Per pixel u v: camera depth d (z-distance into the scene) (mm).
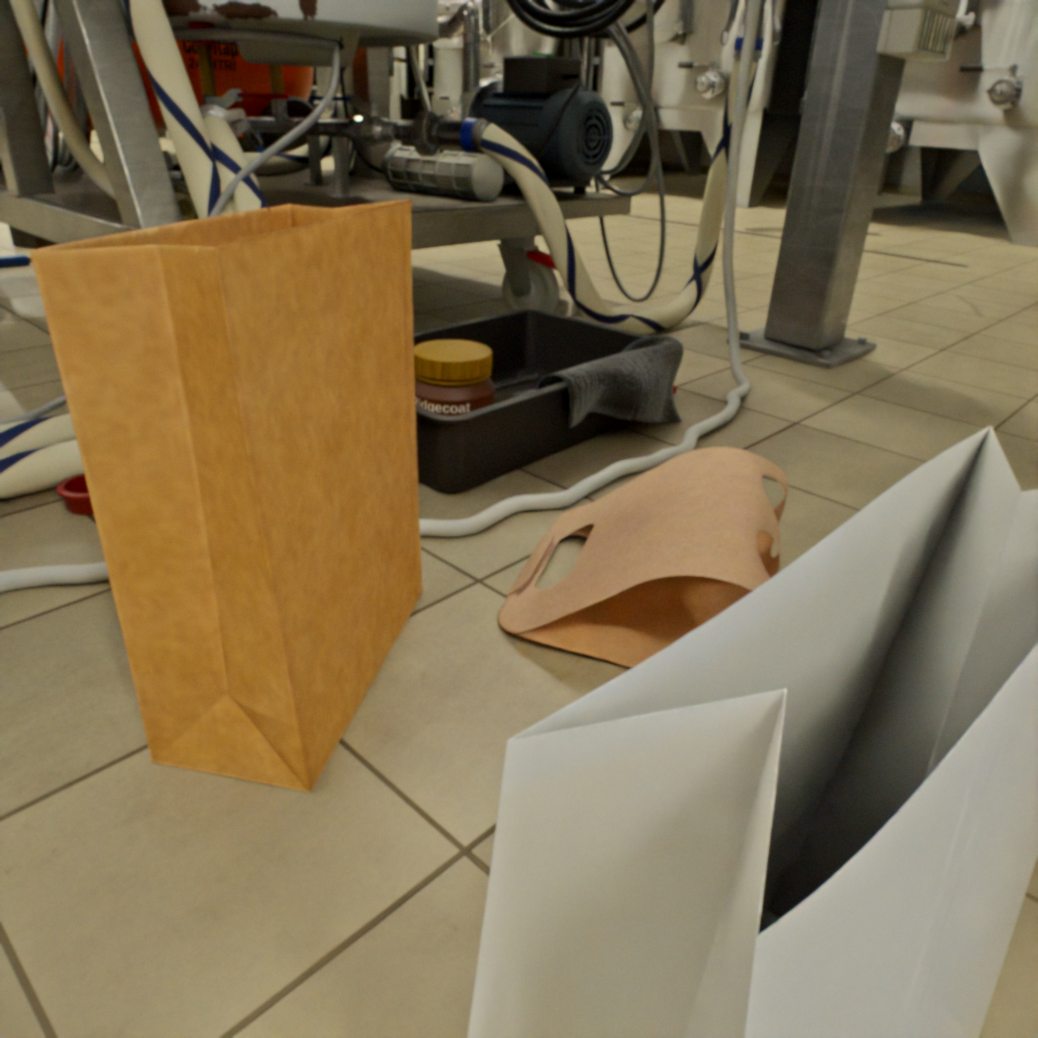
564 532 683
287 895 369
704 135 3265
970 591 228
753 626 159
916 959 146
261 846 392
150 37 825
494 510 700
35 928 348
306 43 912
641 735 121
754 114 3094
